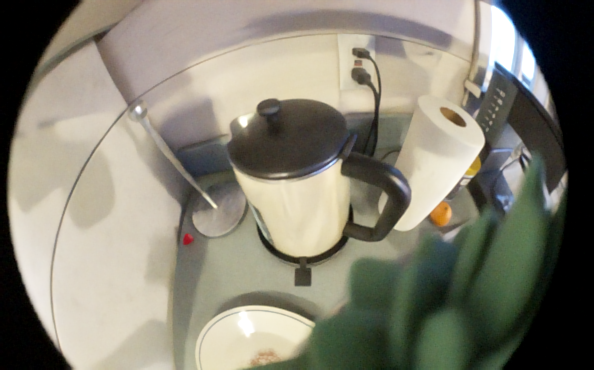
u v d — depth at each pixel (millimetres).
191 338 224
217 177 444
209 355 193
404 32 174
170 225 357
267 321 230
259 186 144
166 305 266
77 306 64
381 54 225
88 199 147
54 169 76
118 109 205
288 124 149
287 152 133
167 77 237
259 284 281
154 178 322
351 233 244
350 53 227
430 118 128
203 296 277
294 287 270
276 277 285
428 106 140
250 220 357
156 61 201
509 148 172
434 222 258
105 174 188
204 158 405
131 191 251
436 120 125
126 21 99
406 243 270
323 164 128
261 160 134
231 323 231
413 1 109
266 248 296
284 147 135
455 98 264
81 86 97
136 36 139
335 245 275
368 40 202
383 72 257
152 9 108
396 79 264
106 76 150
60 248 73
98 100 149
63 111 74
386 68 248
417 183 187
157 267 282
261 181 136
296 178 130
